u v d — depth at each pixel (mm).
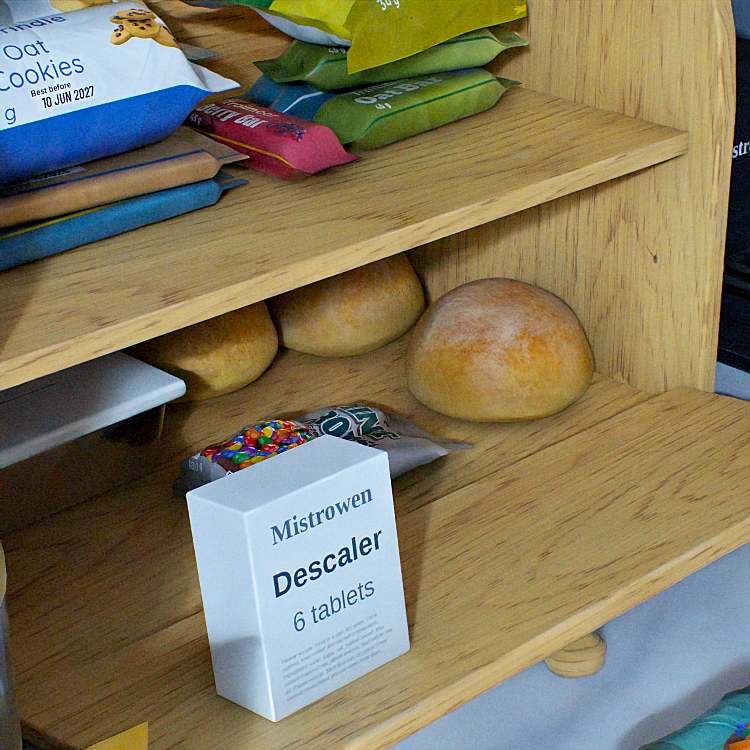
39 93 642
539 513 722
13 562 727
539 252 892
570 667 662
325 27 759
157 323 621
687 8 779
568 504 727
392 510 604
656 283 840
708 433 783
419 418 842
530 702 659
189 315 630
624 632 700
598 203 853
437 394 831
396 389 871
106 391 768
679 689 665
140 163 690
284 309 895
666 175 816
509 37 831
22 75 638
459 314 830
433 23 773
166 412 851
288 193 729
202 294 632
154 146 707
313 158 735
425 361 833
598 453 775
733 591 727
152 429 779
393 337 901
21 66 639
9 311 620
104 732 592
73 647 670
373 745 574
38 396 764
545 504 729
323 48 788
